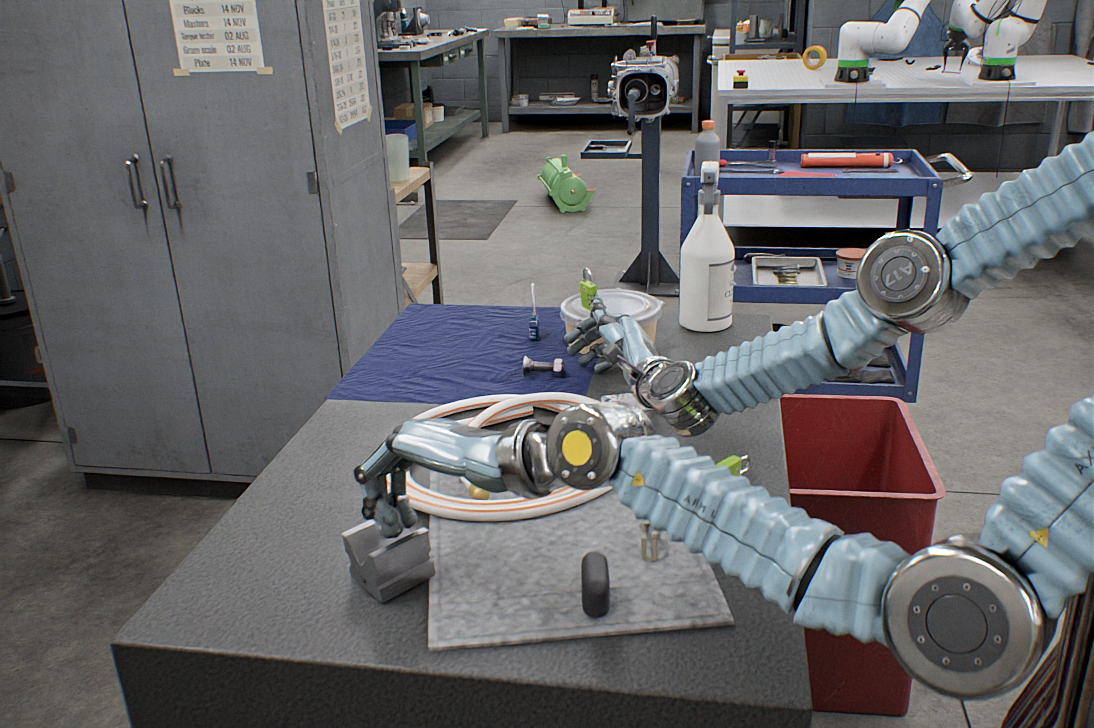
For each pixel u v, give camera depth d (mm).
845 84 4348
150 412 2769
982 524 2624
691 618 864
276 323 2587
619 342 1264
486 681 810
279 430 2717
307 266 2507
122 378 2740
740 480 714
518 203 6226
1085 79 4369
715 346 1466
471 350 1482
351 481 1121
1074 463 561
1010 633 566
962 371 3563
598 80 9033
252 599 918
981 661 572
